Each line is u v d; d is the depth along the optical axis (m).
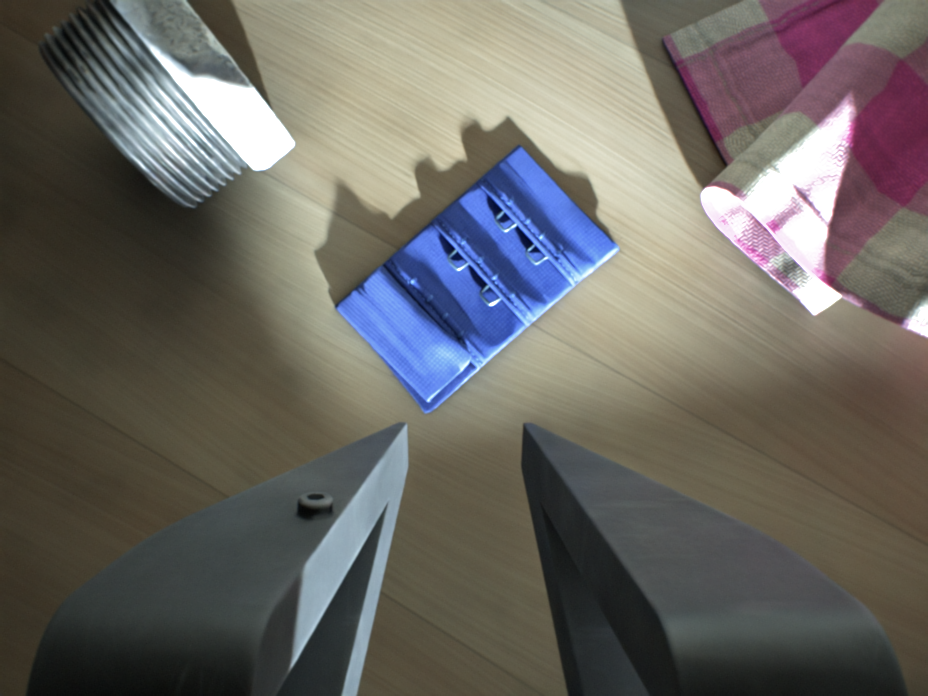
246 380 0.204
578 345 0.200
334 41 0.214
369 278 0.201
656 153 0.205
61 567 0.201
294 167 0.211
